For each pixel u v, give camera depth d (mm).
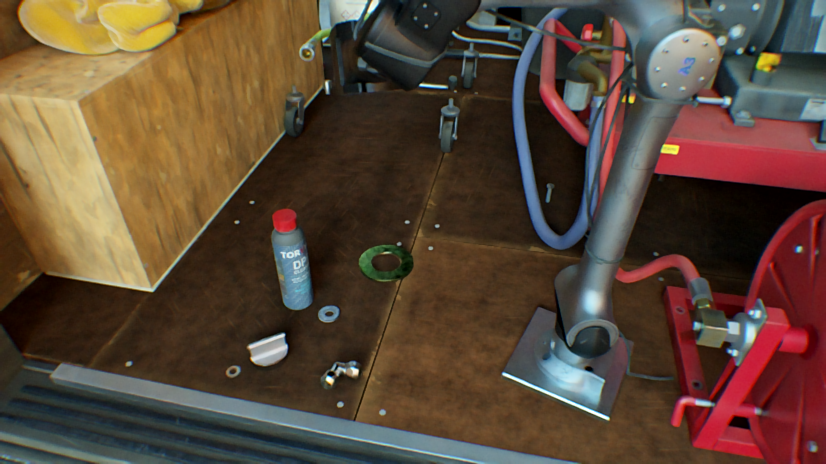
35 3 799
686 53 483
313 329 865
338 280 953
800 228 621
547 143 1334
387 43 498
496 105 1500
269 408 750
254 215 1102
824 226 573
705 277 959
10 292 906
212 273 967
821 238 576
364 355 824
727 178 900
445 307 902
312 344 841
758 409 655
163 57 880
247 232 1058
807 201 1143
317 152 1299
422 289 936
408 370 803
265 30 1210
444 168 1243
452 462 701
